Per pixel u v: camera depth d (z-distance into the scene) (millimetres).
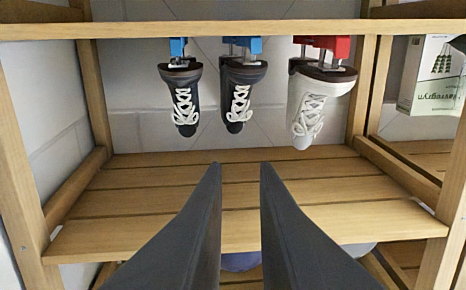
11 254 471
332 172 737
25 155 446
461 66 771
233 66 474
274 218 64
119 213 582
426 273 592
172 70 450
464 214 516
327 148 884
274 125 896
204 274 60
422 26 396
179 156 840
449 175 524
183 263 51
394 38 836
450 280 571
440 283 571
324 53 524
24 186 441
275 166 773
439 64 764
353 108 860
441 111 812
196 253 54
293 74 622
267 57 823
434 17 548
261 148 889
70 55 711
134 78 810
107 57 784
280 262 57
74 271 683
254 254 581
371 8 752
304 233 59
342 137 931
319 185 677
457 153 505
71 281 666
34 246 460
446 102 804
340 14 800
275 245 62
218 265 83
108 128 832
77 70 748
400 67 868
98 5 739
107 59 786
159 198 632
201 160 813
